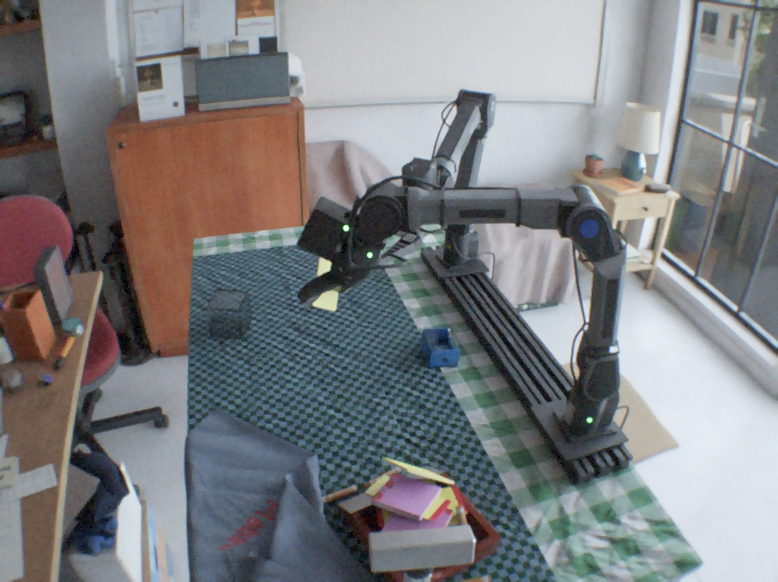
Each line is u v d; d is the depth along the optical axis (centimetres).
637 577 66.6
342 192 233.4
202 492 81.2
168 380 216.5
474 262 140.5
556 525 76.8
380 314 126.9
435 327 122.9
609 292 74.7
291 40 215.7
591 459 85.6
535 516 78.7
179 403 205.1
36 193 216.9
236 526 76.2
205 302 130.0
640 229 293.8
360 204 71.2
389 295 133.9
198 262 147.0
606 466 83.7
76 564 97.0
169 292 212.3
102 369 145.8
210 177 193.6
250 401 101.0
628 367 226.3
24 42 189.0
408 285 138.3
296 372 108.8
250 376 107.3
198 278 139.7
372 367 110.6
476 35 233.8
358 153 246.3
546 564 70.6
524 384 102.5
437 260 142.1
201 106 184.2
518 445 92.2
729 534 145.4
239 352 113.8
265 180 200.0
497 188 74.3
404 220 73.2
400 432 95.1
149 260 203.1
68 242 165.3
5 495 76.8
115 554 97.9
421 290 136.3
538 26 237.8
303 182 203.9
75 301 133.0
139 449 182.4
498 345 113.0
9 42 186.6
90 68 182.8
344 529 77.1
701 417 195.9
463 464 88.6
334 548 73.0
